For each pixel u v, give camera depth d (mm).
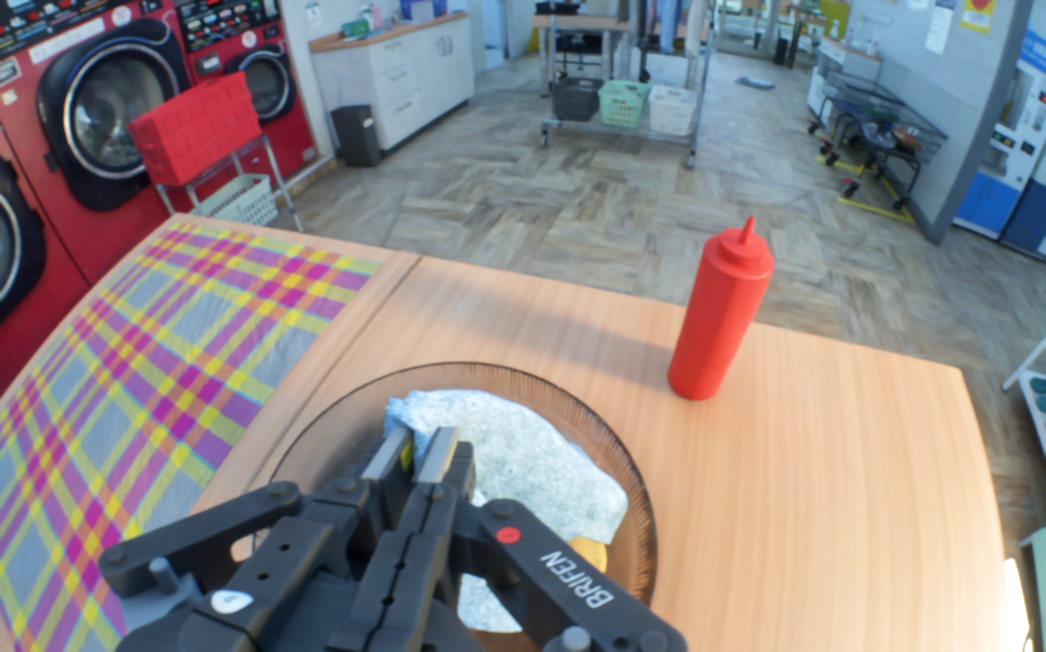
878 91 2728
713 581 261
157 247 603
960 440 319
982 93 1366
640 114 2510
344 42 2094
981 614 184
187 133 1192
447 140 2848
